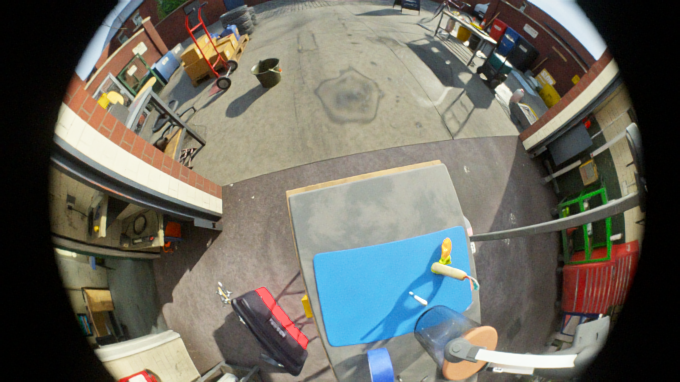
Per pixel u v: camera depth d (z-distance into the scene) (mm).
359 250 315
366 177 392
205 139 1272
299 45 1731
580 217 179
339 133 1263
